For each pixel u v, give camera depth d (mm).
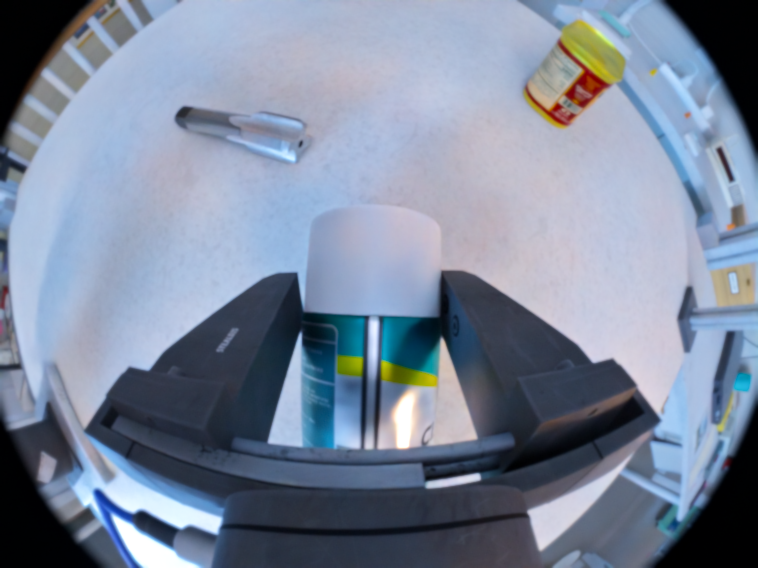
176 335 144
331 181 159
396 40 178
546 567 816
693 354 256
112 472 120
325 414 90
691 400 245
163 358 61
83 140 157
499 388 58
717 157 166
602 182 172
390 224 95
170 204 153
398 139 164
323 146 162
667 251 171
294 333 106
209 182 156
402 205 159
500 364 63
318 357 94
